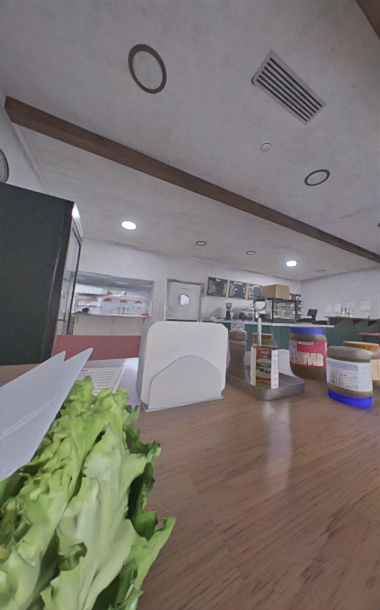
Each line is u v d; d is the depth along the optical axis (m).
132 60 1.208
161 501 0.155
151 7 1.003
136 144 1.808
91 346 0.950
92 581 0.080
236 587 0.107
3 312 1.211
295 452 0.220
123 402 0.203
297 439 0.245
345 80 1.269
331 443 0.240
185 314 4.981
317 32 1.065
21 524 0.073
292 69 1.225
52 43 1.153
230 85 1.322
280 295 3.159
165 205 2.775
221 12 1.010
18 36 1.129
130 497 0.144
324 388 0.443
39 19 1.060
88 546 0.086
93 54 1.194
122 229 3.609
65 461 0.095
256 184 2.271
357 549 0.128
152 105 1.468
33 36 1.127
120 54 1.189
